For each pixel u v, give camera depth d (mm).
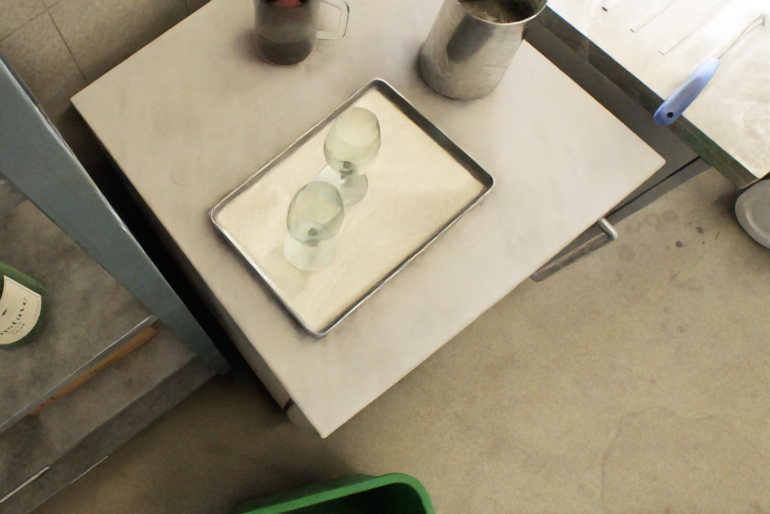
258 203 751
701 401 1333
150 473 1485
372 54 799
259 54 827
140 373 1056
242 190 754
